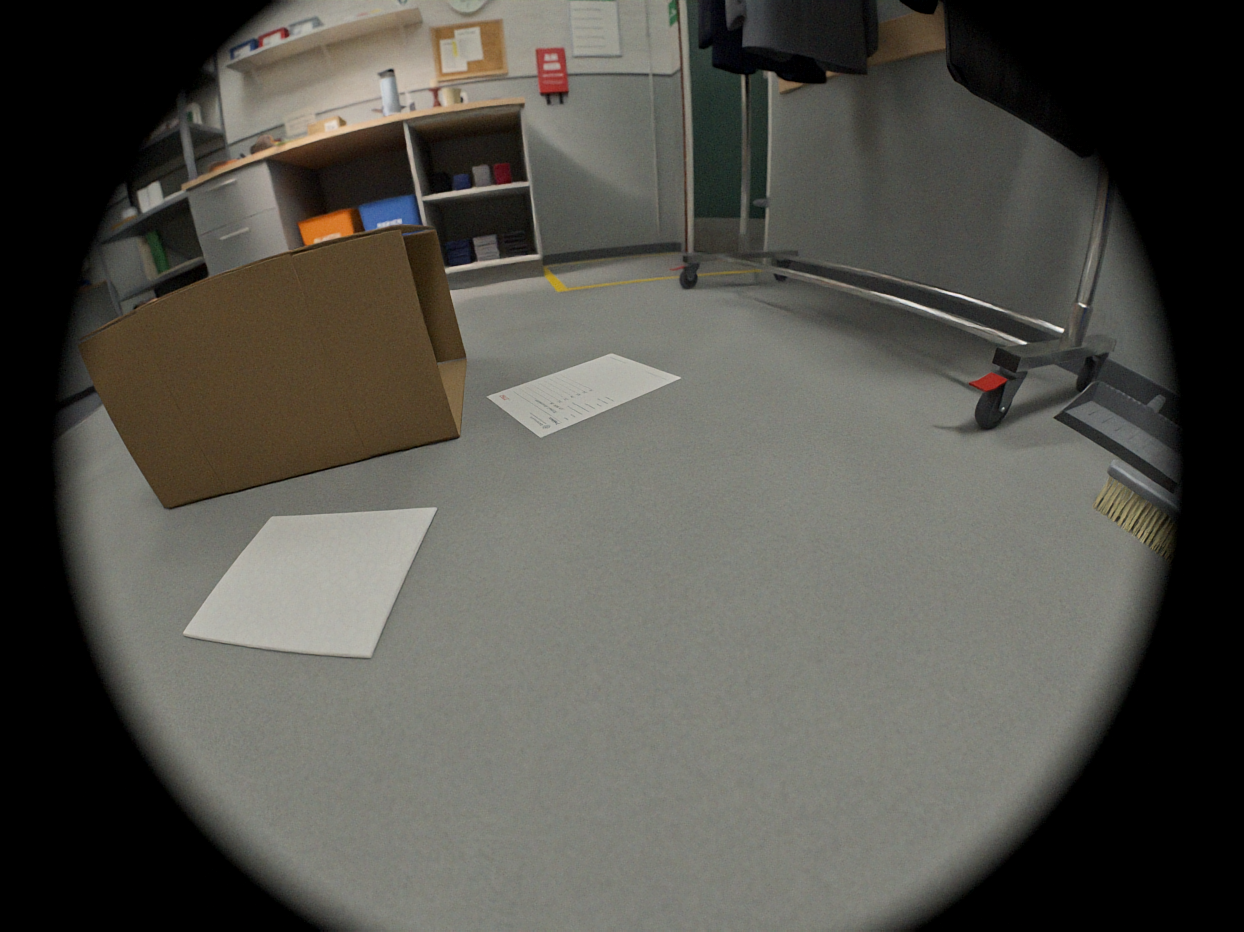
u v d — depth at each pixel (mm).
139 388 368
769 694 242
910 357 744
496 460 518
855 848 153
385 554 373
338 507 451
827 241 1380
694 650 276
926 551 327
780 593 311
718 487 436
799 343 839
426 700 251
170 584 334
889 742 200
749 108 1136
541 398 675
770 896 142
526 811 191
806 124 1273
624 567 350
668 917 139
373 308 447
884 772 185
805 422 544
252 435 464
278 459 494
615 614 309
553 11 1751
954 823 147
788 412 572
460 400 690
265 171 1368
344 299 430
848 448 481
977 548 318
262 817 164
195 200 1292
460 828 180
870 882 135
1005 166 668
